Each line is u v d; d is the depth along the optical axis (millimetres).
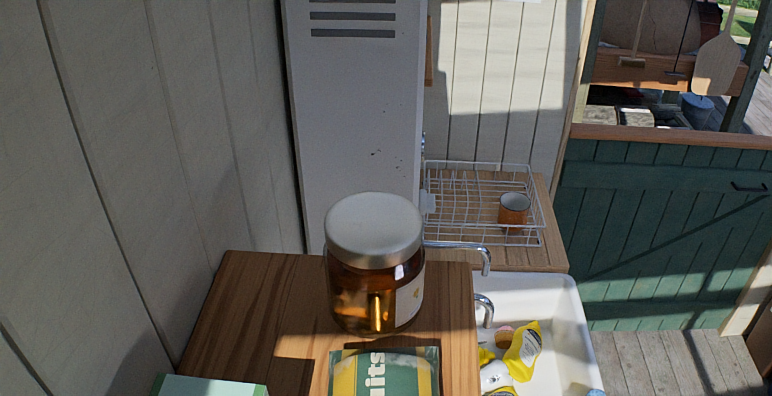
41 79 204
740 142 1599
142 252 306
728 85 2658
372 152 669
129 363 286
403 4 554
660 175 1706
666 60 2654
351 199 375
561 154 1671
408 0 552
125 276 285
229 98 451
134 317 295
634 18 2639
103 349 259
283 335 380
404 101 624
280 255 450
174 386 262
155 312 323
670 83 2732
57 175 220
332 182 701
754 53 2575
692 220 1843
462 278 431
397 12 560
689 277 2021
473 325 391
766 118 4051
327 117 642
